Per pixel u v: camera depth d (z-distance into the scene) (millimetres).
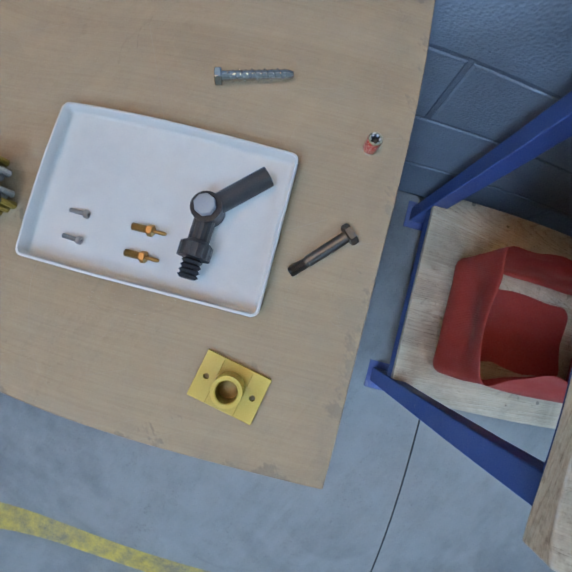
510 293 1048
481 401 1033
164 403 426
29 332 427
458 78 646
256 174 415
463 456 1221
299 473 426
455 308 984
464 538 1207
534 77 559
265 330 432
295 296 435
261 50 448
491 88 634
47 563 1175
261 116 444
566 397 368
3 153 436
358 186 442
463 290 977
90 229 430
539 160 815
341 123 445
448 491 1215
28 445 1194
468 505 1213
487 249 1053
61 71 442
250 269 431
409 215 1250
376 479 1213
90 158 434
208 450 425
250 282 431
